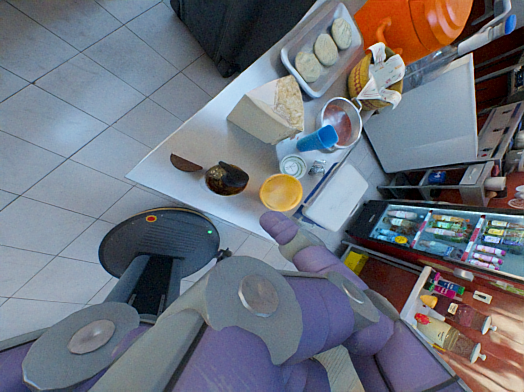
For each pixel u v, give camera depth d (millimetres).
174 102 992
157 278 659
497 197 1605
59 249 859
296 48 400
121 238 773
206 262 992
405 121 1560
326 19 427
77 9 758
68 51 765
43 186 797
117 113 880
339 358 1676
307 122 465
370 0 520
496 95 2303
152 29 891
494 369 1109
